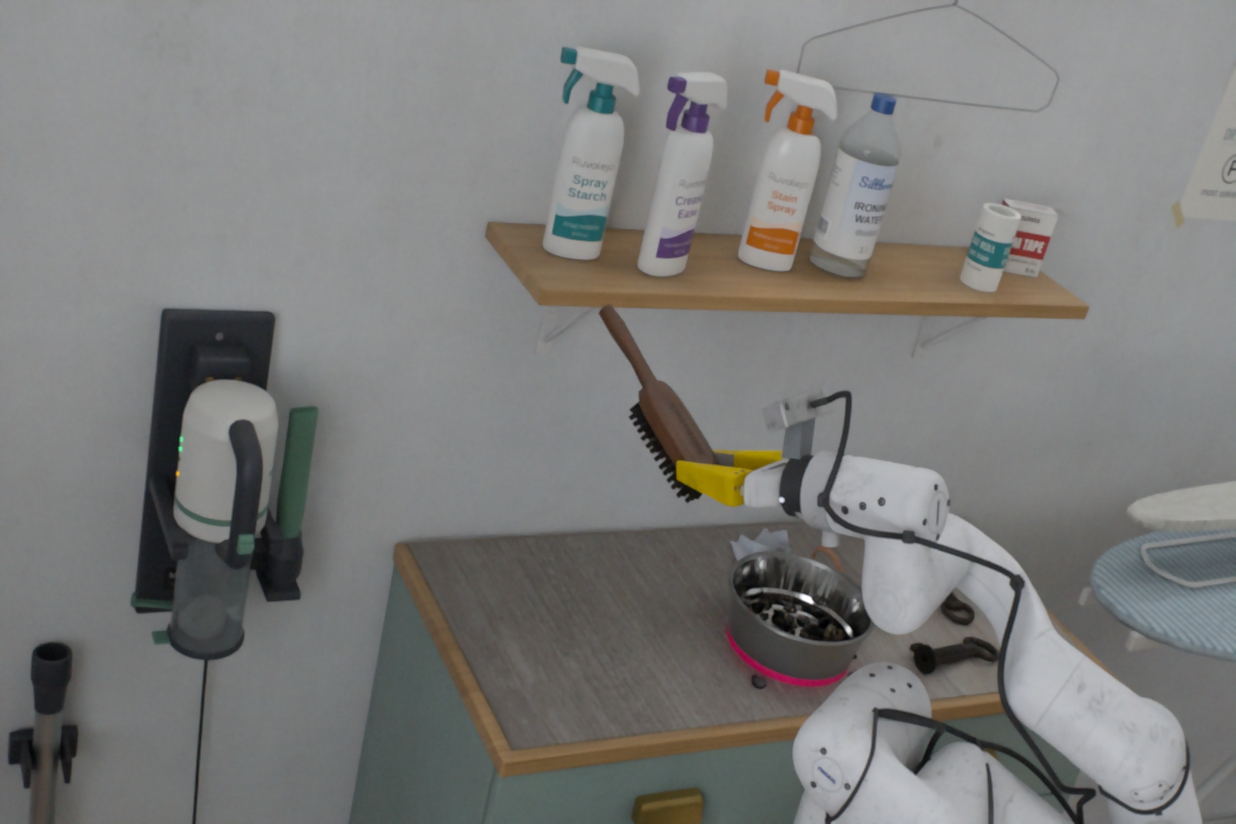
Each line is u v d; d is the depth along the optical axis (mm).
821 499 1528
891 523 1495
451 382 1996
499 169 1883
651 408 1672
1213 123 2358
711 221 2052
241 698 2088
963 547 1563
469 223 1900
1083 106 2234
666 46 1902
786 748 1952
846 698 1502
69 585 1899
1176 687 3031
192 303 1796
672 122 1791
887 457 2399
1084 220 2341
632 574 2124
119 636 1963
